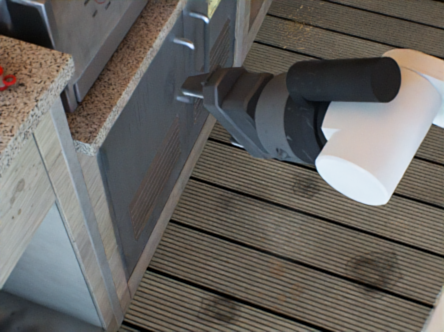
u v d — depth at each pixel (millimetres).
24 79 721
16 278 1290
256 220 1648
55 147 844
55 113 811
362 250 1599
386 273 1562
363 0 2228
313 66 480
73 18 838
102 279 1223
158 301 1500
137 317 1476
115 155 1092
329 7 2199
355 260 1581
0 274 797
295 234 1624
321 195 1702
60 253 1078
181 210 1662
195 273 1549
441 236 1630
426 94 464
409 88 462
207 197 1690
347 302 1511
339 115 479
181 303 1499
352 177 459
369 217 1663
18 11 777
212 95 603
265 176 1738
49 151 830
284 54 2046
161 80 1224
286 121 524
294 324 1473
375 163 442
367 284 1543
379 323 1480
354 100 454
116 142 1077
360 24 2146
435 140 1832
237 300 1521
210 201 1682
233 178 1731
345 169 454
